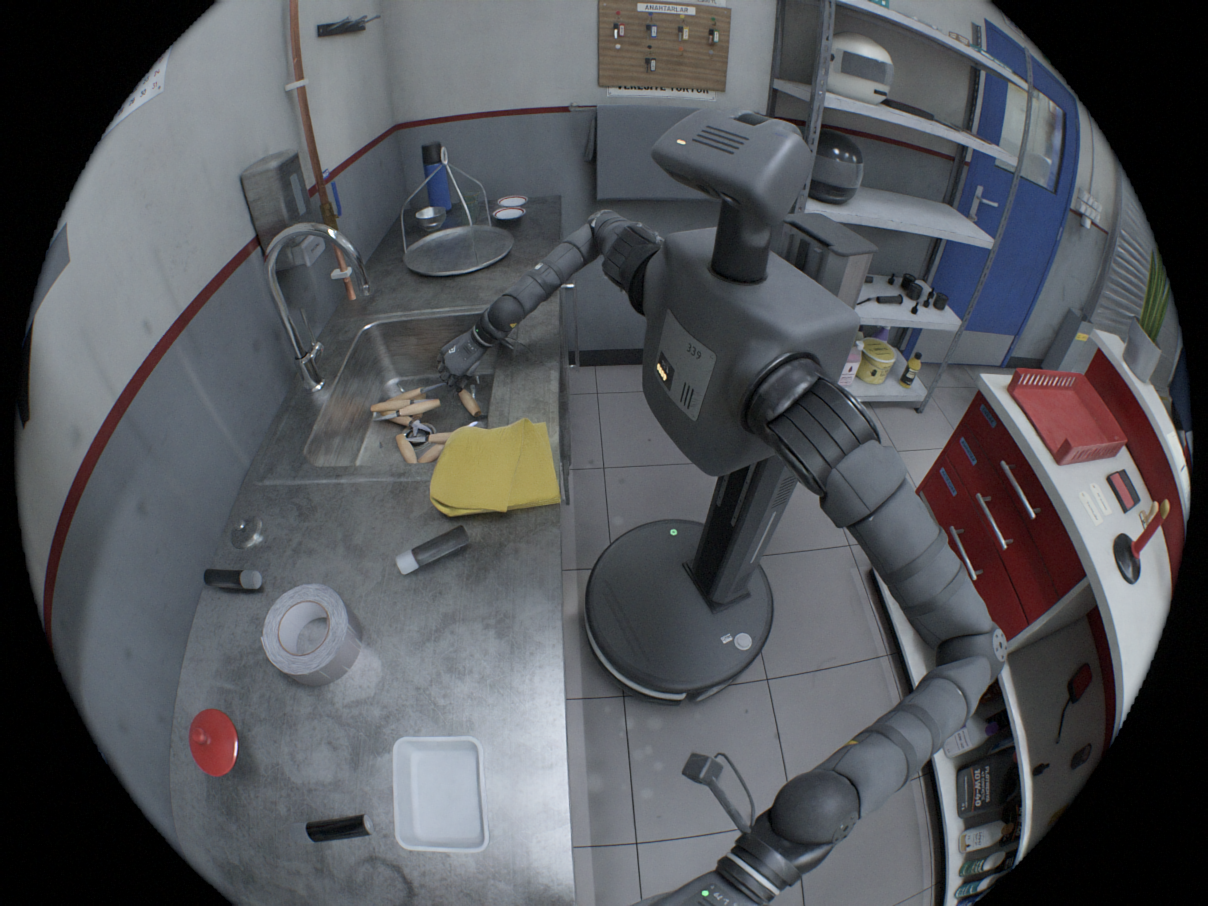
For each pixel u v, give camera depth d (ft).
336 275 3.709
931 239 6.328
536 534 2.354
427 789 1.525
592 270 6.693
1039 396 3.032
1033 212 5.696
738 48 4.472
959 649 1.433
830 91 4.223
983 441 3.301
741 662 3.903
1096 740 2.028
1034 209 5.648
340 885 1.177
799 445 1.599
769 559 5.552
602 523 5.917
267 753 1.524
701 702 4.444
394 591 2.121
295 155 2.439
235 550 2.209
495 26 4.169
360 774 1.539
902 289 6.559
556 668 1.906
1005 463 2.936
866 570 5.392
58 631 0.820
